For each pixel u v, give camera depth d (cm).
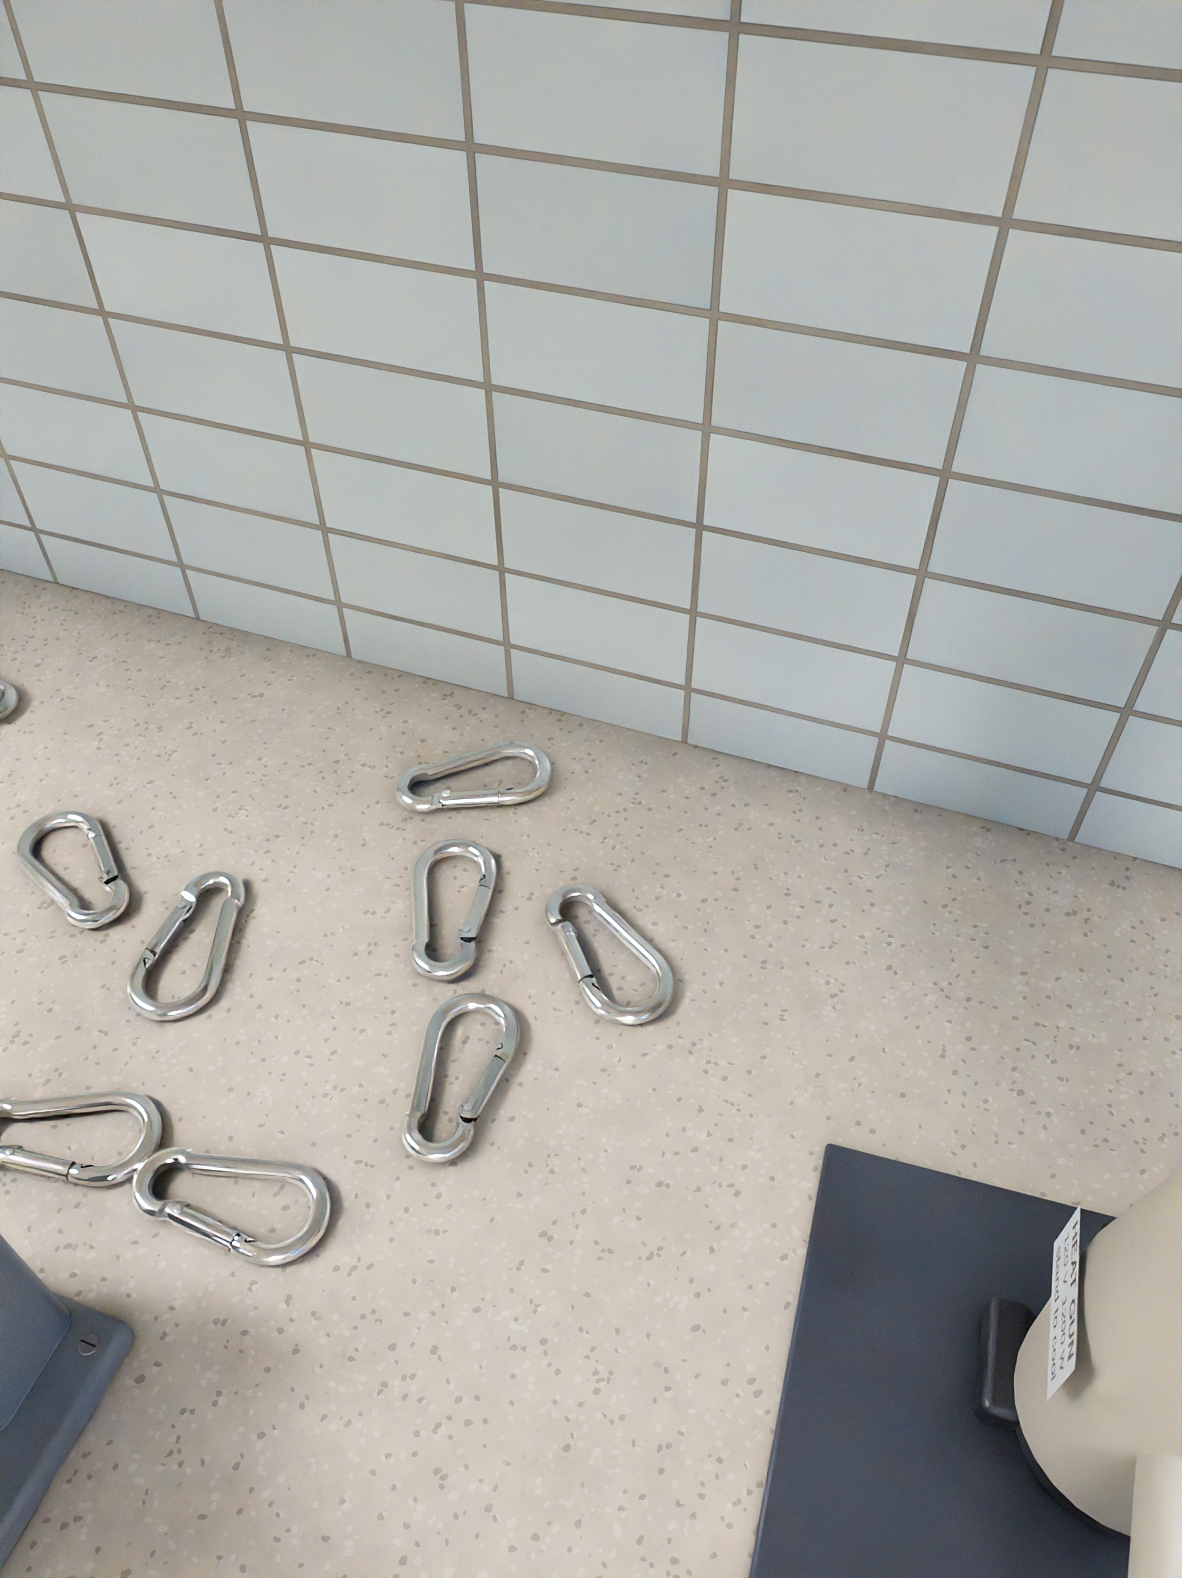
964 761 60.7
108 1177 50.0
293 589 69.0
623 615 61.8
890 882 60.4
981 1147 51.2
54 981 57.1
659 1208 49.7
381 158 49.1
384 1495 42.9
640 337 50.7
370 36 45.9
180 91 50.1
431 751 66.6
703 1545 41.9
